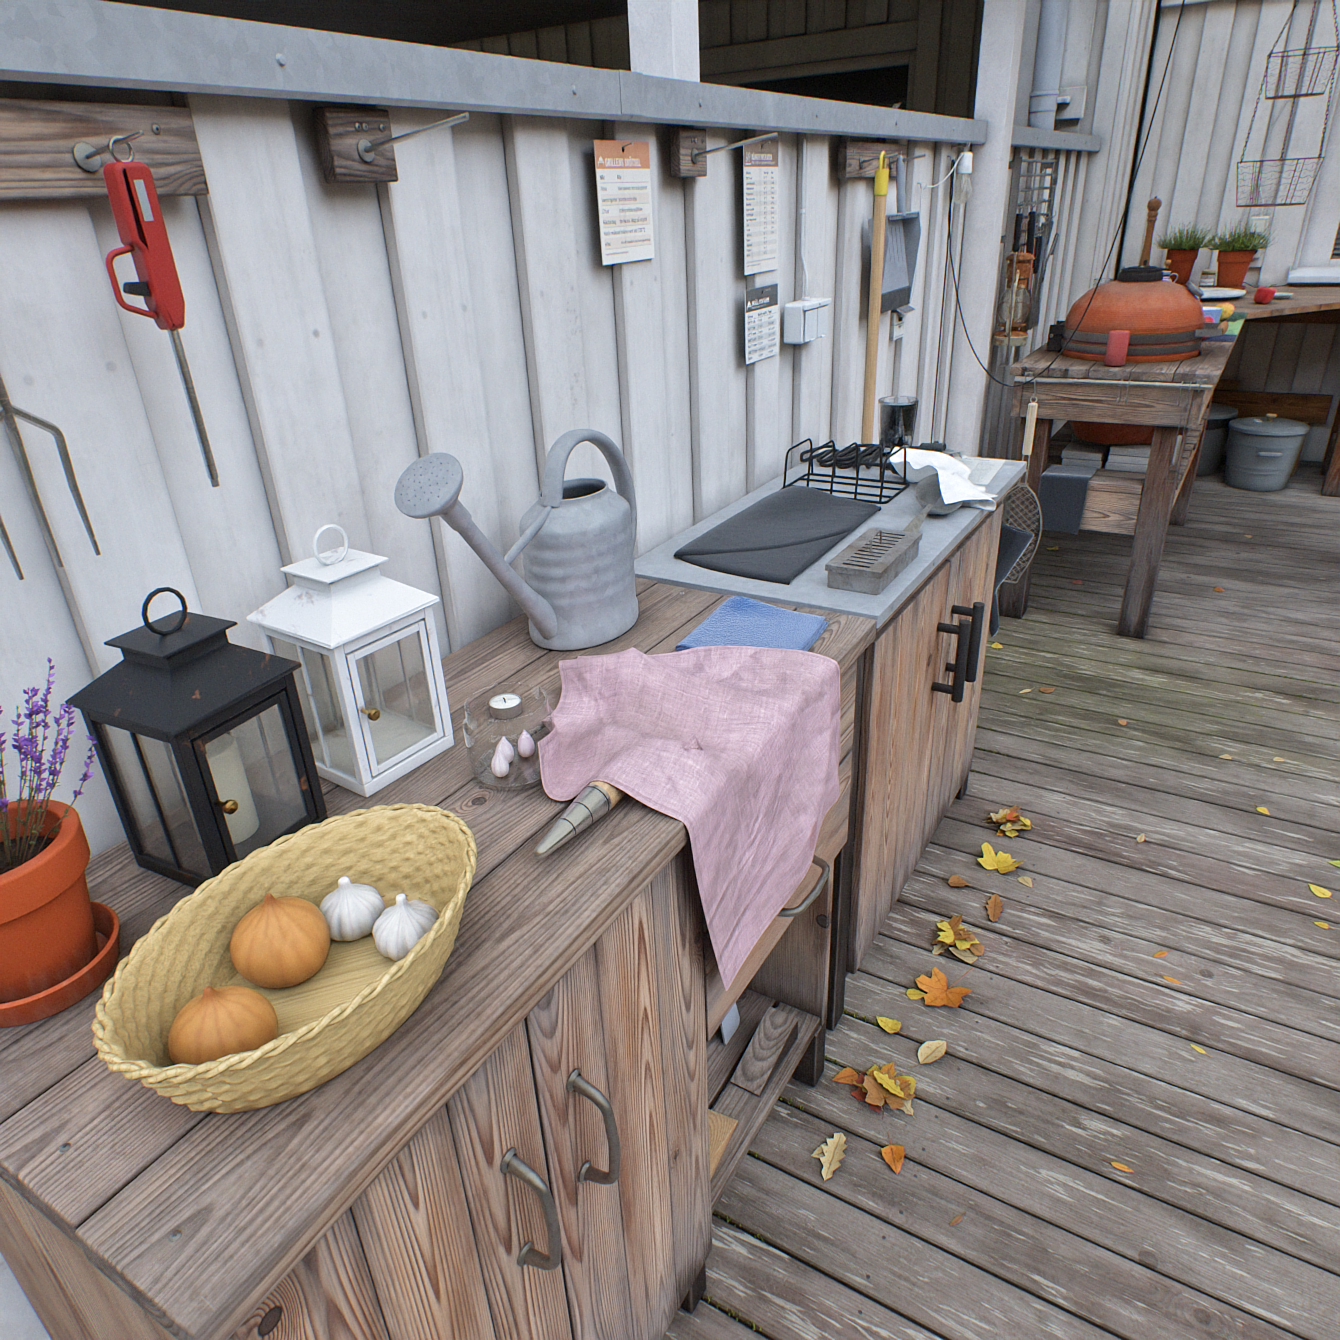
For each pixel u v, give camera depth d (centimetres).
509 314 131.7
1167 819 236.0
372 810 81.9
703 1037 112.4
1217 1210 146.6
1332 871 215.7
